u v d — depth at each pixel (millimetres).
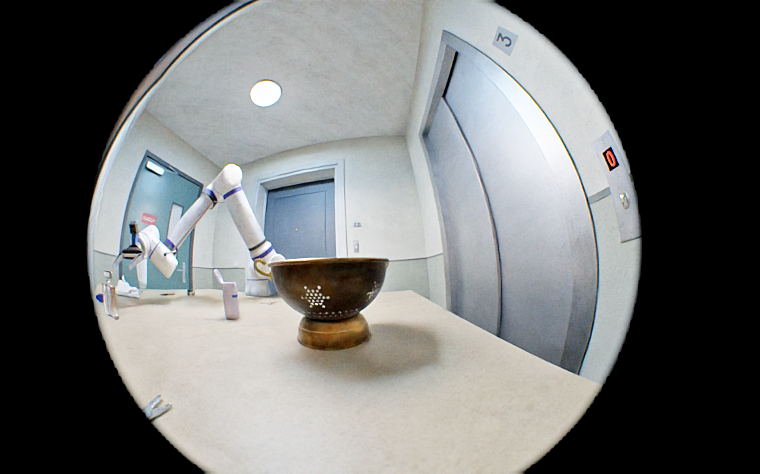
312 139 1666
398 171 1618
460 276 916
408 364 204
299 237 1796
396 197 1578
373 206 1579
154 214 744
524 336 372
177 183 1013
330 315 282
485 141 532
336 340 275
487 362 154
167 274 383
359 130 1605
